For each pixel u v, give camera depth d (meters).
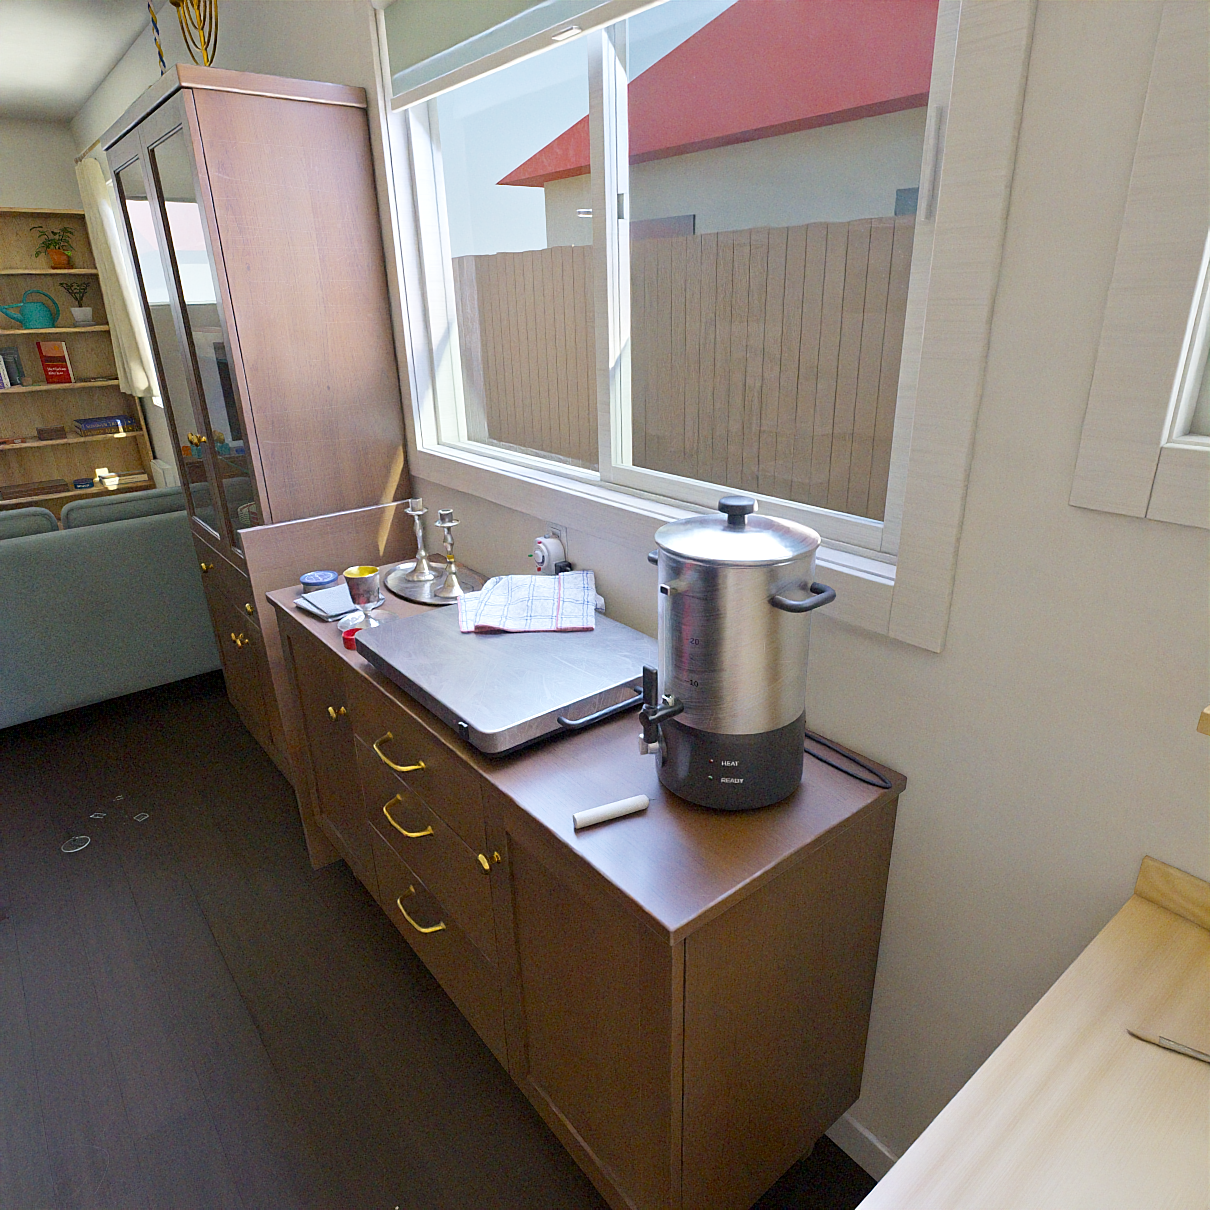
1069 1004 0.782
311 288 1.868
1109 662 0.890
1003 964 1.098
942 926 1.163
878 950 1.241
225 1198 1.396
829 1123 1.310
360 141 1.848
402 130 1.845
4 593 2.555
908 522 1.024
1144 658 0.861
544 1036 1.262
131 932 1.991
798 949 1.072
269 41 2.210
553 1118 1.299
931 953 1.191
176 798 2.523
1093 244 0.802
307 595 1.781
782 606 0.909
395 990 1.807
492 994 1.378
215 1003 1.784
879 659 1.132
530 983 1.253
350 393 1.992
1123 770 0.908
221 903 2.080
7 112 4.338
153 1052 1.671
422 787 1.393
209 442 2.193
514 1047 1.358
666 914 0.878
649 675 0.959
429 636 1.442
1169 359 0.763
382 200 1.900
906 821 1.166
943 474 0.971
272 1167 1.444
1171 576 0.822
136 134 1.972
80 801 2.519
